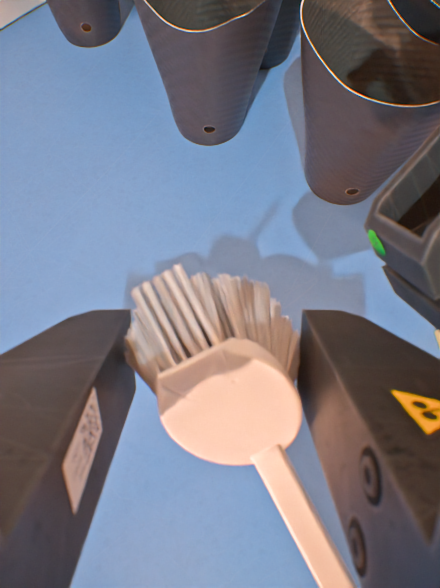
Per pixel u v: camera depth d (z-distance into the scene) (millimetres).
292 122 352
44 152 350
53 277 304
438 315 92
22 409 69
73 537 67
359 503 67
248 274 299
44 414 68
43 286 301
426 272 84
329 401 85
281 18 326
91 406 76
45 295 298
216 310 92
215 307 92
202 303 91
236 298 95
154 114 362
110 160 344
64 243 314
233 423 96
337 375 79
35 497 53
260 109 359
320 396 92
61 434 63
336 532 234
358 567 67
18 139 356
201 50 250
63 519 63
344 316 107
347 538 73
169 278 87
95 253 310
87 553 235
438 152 96
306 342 106
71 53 396
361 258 300
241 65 264
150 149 347
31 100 374
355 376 79
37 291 300
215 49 244
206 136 332
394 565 54
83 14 363
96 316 107
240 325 91
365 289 291
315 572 105
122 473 250
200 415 92
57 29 410
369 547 62
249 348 86
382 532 58
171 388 85
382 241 98
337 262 300
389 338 95
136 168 339
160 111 363
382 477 58
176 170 337
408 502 51
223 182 331
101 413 84
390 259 100
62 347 91
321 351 91
